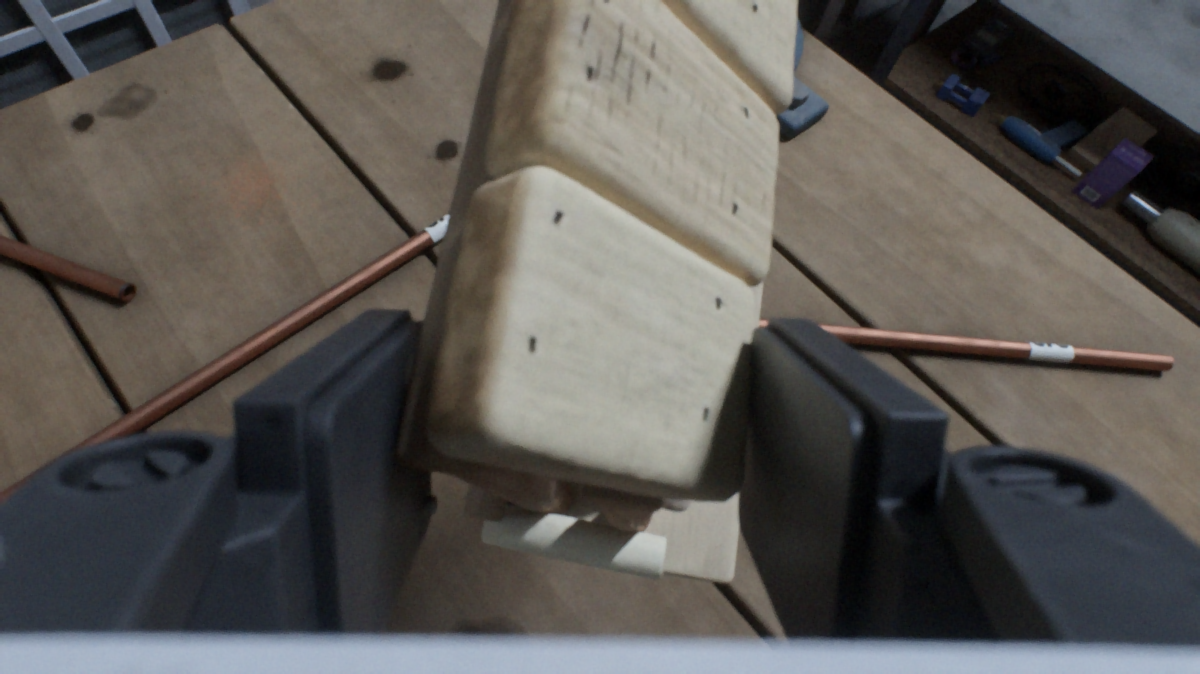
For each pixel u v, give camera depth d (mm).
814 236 435
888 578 57
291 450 57
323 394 62
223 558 50
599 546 158
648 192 84
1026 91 1616
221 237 396
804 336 83
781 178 455
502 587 322
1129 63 1984
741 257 98
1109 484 51
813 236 435
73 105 430
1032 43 1702
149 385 351
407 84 464
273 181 417
